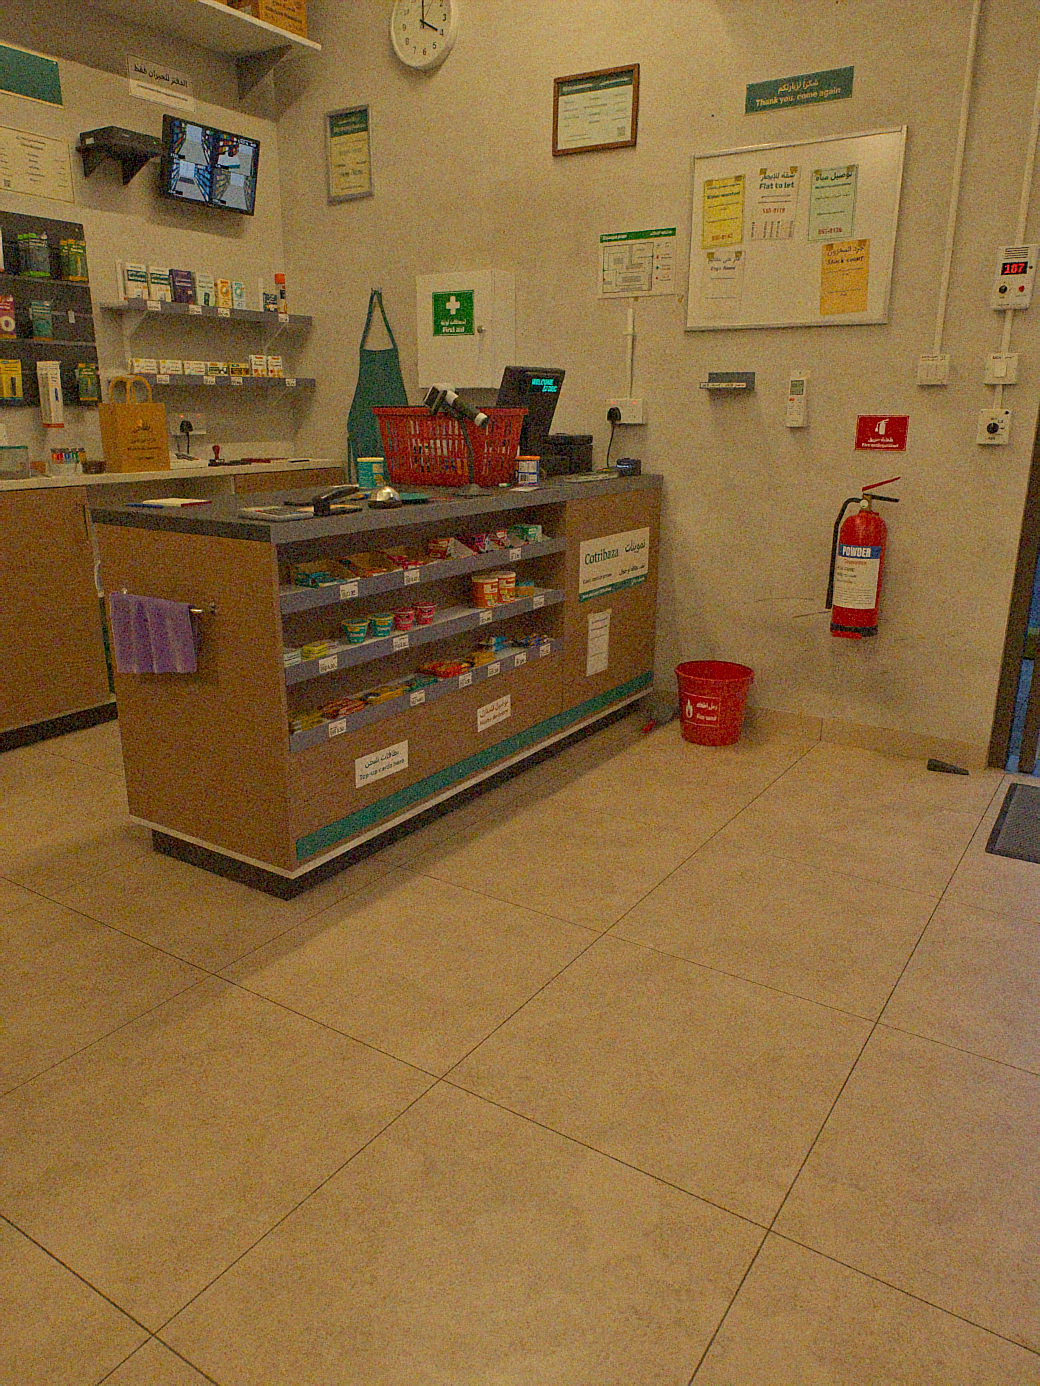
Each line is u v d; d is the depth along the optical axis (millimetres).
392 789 2563
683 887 2437
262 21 3645
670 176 3340
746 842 2689
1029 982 2042
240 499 2599
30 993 1989
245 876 2427
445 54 3676
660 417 3561
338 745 2361
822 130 3050
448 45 3648
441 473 3028
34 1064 1776
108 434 3524
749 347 3328
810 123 3064
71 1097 1693
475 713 2828
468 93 3679
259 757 2259
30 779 3114
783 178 3132
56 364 3439
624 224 3467
